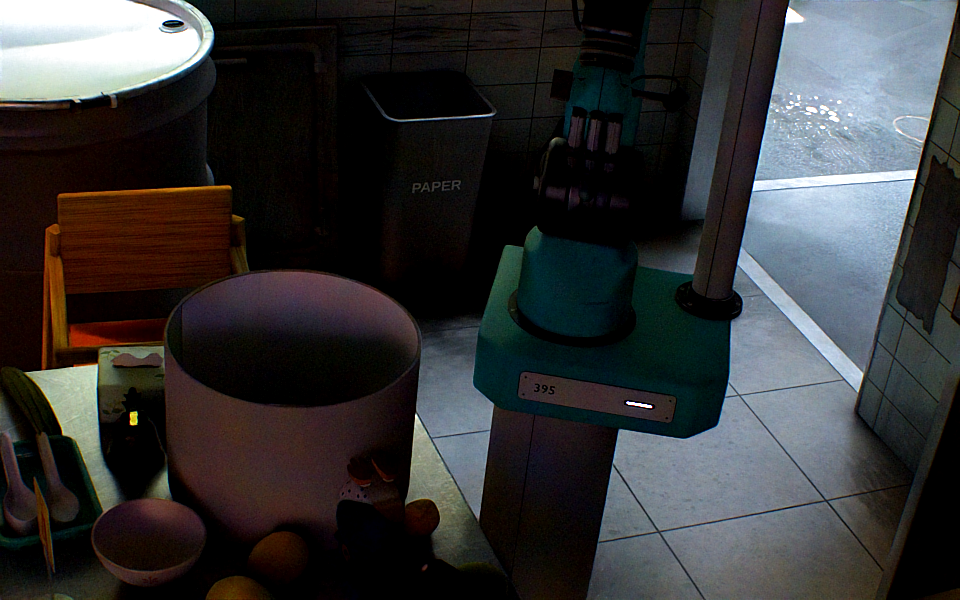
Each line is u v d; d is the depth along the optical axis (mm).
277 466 1610
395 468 1592
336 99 3557
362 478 1571
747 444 3190
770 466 3126
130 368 1858
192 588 1610
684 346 1800
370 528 1573
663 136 4026
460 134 3450
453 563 1693
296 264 3648
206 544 1677
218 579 1628
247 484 1628
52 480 1704
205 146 2726
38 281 2513
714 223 1820
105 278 2337
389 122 3386
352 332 1857
